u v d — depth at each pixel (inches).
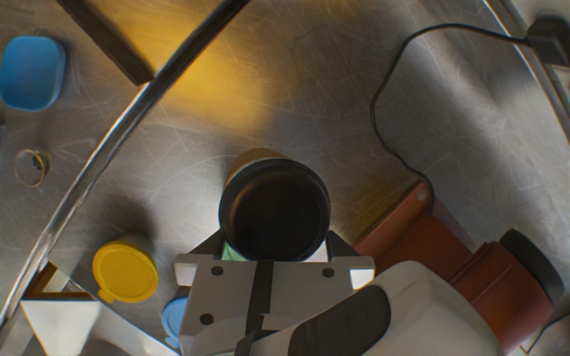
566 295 27.08
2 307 21.99
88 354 29.28
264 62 18.50
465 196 22.14
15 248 20.50
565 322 28.56
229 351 5.00
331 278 7.25
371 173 21.02
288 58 18.54
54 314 29.32
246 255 8.68
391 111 19.93
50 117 18.13
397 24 18.33
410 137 20.52
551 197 22.81
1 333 36.35
